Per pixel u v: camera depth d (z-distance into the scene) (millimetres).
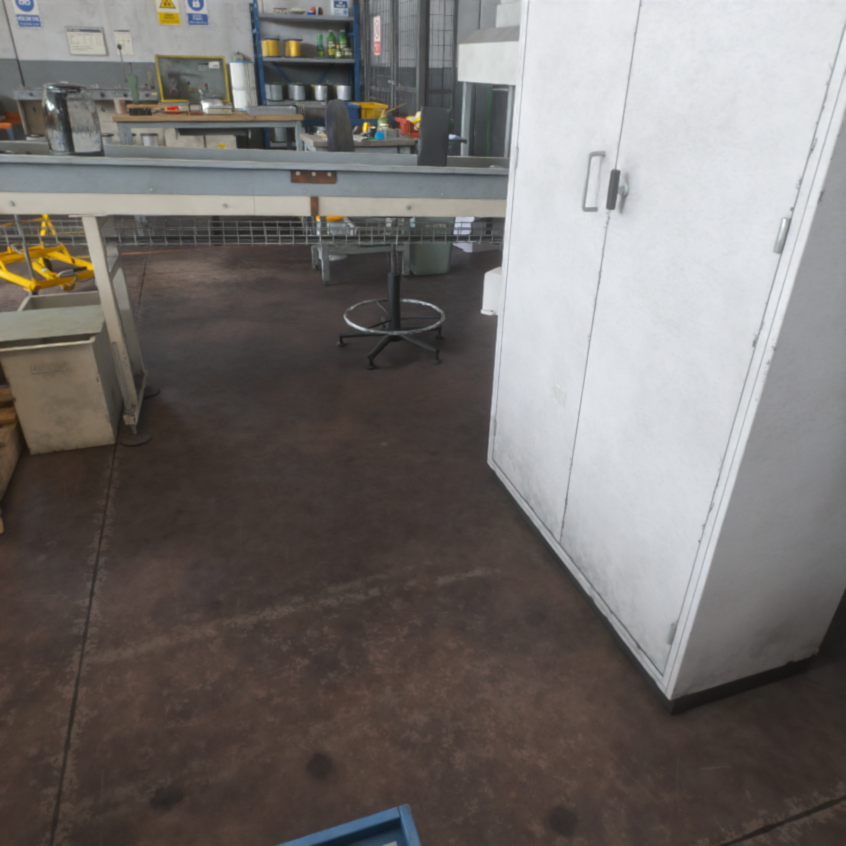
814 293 957
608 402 1430
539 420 1762
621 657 1537
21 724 1354
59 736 1332
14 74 5978
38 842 1152
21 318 2286
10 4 5746
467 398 2717
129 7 6020
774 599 1310
